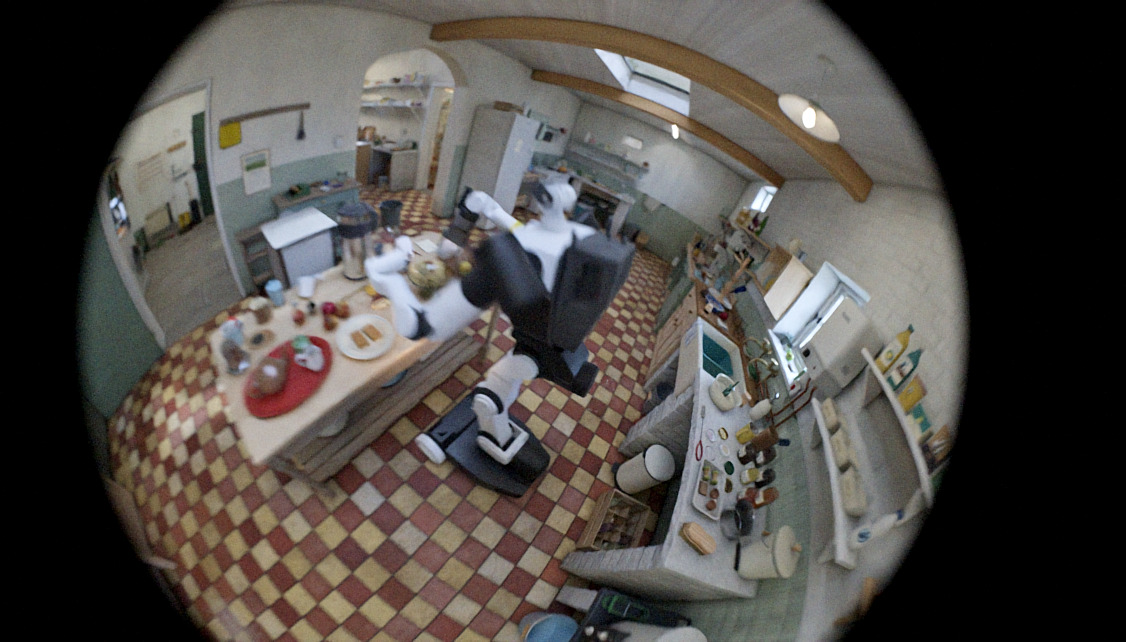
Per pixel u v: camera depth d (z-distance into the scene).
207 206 2.098
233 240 1.283
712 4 0.302
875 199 0.448
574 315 0.625
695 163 3.915
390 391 1.448
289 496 0.906
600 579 0.910
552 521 1.306
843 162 0.559
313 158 1.565
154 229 1.144
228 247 1.264
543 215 0.631
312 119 1.298
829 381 0.620
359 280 1.155
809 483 0.533
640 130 4.145
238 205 1.174
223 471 0.753
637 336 2.879
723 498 0.703
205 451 0.742
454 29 1.330
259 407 0.590
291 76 0.853
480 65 2.166
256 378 0.571
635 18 0.714
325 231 1.277
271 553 0.621
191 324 1.170
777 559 0.346
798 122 0.466
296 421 0.629
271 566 0.569
